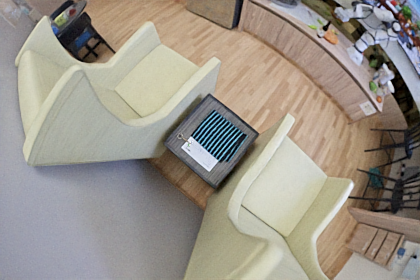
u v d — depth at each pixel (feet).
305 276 1.399
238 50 5.106
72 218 0.788
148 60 3.409
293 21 3.383
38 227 0.444
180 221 2.339
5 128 0.528
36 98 0.766
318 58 3.780
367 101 3.238
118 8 5.799
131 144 2.153
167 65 3.362
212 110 2.981
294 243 2.443
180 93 2.667
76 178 1.199
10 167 0.459
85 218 0.914
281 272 1.169
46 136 0.720
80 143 1.137
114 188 1.700
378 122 4.520
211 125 2.879
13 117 0.684
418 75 1.366
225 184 3.156
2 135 0.468
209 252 1.061
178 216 2.465
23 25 1.472
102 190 1.451
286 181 2.923
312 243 2.112
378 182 3.789
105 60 5.094
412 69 1.570
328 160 4.431
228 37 5.221
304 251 2.090
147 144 2.701
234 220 1.511
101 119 1.218
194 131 2.867
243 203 2.881
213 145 2.837
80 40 3.666
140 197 2.063
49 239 0.463
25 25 1.633
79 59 3.856
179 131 2.909
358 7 1.857
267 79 4.903
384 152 4.459
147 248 1.209
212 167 2.797
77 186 1.128
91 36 3.653
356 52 2.960
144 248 1.178
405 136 2.468
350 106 4.035
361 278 2.054
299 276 1.247
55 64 1.395
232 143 2.806
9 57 0.748
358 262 2.772
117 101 2.718
